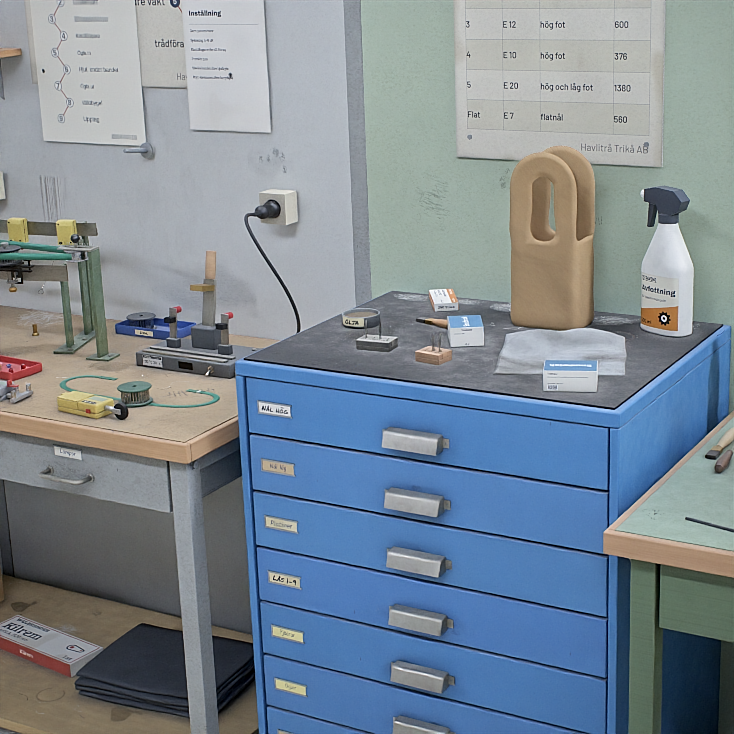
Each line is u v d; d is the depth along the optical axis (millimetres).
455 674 2609
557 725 2531
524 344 2616
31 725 3153
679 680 2743
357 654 2709
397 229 3089
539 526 2443
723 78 2666
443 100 2957
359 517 2624
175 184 3348
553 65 2814
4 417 2871
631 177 2803
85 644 3430
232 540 3544
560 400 2372
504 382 2473
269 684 2837
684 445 2610
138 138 3354
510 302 3001
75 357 3230
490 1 2843
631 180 2804
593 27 2755
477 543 2514
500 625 2534
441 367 2569
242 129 3205
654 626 2261
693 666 2810
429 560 2550
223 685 3184
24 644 3441
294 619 2762
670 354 2592
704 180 2733
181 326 3408
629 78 2746
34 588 3809
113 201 3451
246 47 3145
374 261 3137
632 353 2606
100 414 2822
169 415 2824
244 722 3132
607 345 2631
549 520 2431
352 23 3012
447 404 2467
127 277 3491
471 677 2594
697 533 2202
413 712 2679
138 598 3753
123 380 3053
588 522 2395
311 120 3123
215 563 3590
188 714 3151
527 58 2836
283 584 2751
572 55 2790
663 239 2665
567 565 2436
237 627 3610
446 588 2571
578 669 2479
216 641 3370
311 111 3118
